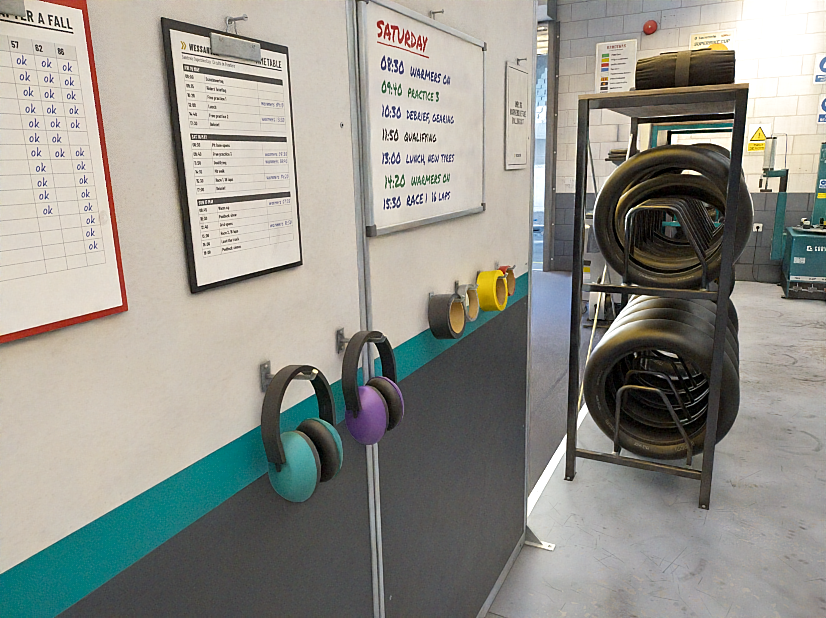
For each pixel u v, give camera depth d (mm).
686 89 2262
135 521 726
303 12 924
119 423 695
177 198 742
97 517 680
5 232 558
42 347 609
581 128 2461
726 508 2541
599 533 2396
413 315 1341
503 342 1921
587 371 2735
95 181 633
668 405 2591
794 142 6510
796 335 4896
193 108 739
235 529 884
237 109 804
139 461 724
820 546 2281
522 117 1878
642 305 3019
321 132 989
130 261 691
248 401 886
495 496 1979
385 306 1225
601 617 1959
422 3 1259
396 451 1321
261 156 852
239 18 777
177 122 721
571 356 2685
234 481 873
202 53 744
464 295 1491
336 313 1071
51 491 629
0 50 542
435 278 1427
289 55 903
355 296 1122
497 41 1659
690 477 2567
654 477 2801
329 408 948
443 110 1363
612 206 2531
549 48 7321
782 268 6696
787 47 6362
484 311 1743
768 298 6156
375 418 1024
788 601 2007
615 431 2722
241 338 862
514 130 1821
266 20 854
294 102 922
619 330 2665
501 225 1813
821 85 6300
